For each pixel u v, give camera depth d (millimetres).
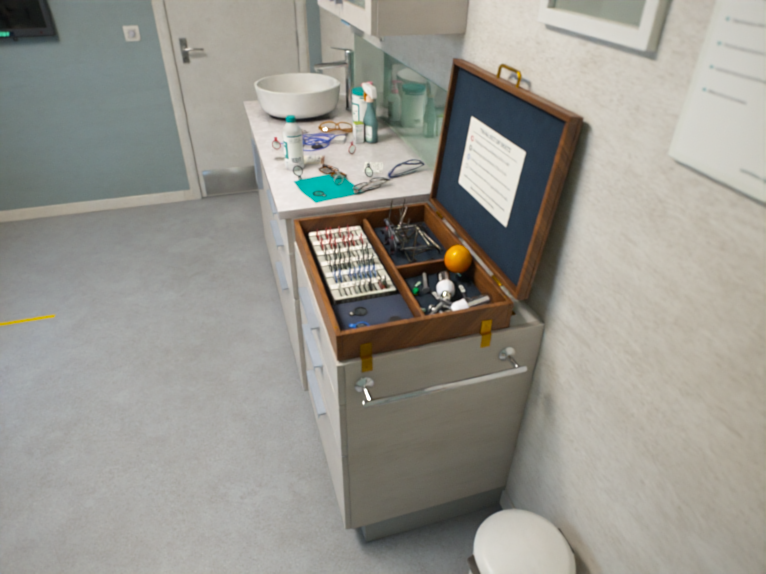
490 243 1437
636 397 1075
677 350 949
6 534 1693
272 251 2622
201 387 2255
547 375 1398
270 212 2300
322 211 1685
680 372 950
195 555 1649
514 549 1283
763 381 793
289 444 2013
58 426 2067
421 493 1632
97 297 2790
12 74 3062
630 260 1029
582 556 1370
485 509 1796
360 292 1411
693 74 807
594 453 1248
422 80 1904
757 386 804
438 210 1700
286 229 1685
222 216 3587
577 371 1262
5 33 2884
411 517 1692
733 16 728
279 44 3417
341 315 1344
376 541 1697
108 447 1987
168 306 2732
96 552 1650
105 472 1896
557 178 1130
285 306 2336
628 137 981
